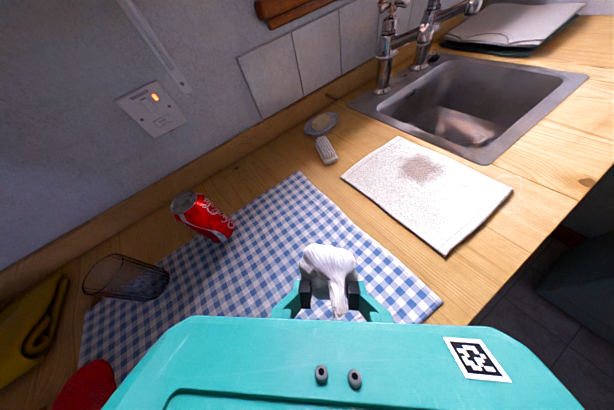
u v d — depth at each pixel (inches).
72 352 13.10
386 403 2.93
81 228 16.88
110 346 12.76
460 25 26.37
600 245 32.21
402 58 26.69
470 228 12.08
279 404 3.07
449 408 2.83
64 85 12.06
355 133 20.14
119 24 11.83
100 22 11.40
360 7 19.41
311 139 21.11
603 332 29.89
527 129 15.76
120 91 13.62
